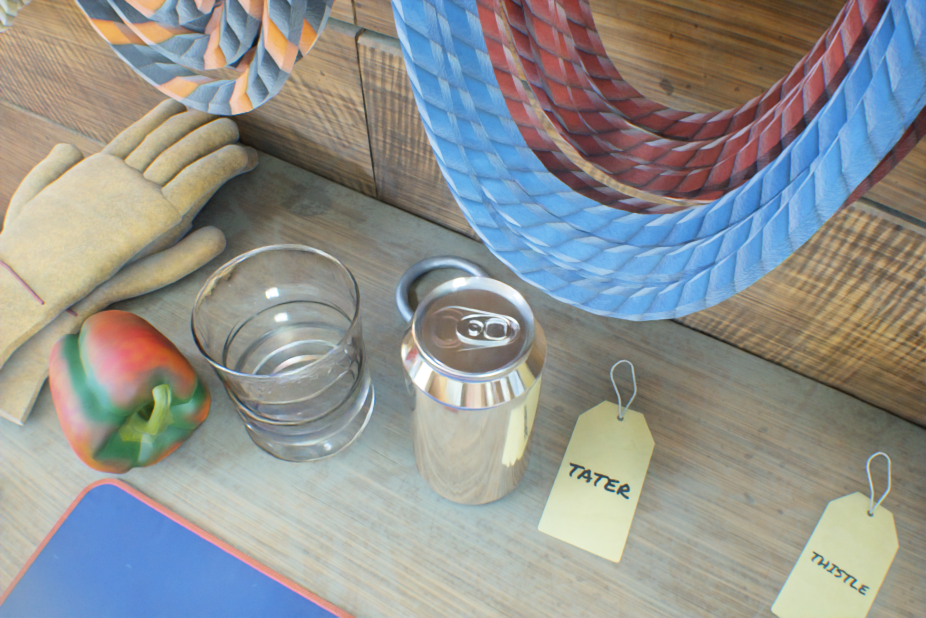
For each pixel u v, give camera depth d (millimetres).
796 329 420
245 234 515
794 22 298
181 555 375
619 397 428
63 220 462
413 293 481
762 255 158
